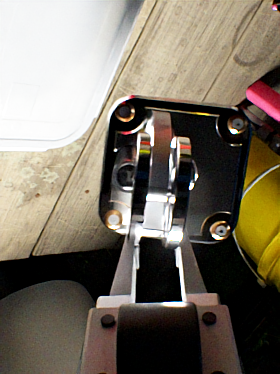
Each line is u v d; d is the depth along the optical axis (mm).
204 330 192
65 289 707
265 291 3607
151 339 170
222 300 3692
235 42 574
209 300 220
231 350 183
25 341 623
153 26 486
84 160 562
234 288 3643
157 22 486
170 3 479
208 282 3181
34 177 534
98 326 198
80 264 2201
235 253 3209
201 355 168
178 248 272
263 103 631
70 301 691
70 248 667
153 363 167
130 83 521
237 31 563
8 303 661
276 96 626
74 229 643
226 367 176
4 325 641
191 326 173
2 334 634
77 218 630
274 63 647
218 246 2923
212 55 566
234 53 587
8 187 522
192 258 256
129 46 486
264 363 5881
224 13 531
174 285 2985
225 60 586
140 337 171
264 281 681
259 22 574
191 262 253
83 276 2266
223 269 3159
